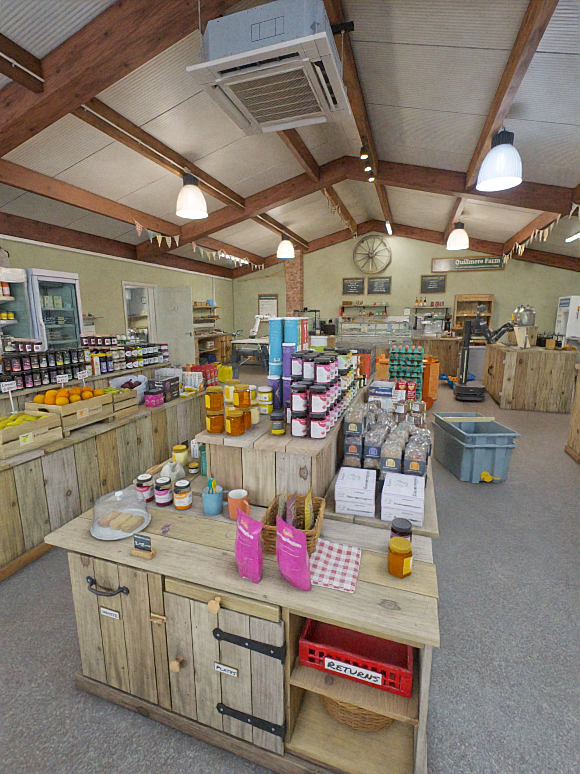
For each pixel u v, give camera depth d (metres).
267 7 2.239
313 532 1.156
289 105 2.788
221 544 1.267
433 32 2.979
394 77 3.684
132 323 14.115
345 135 5.279
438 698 1.358
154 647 1.218
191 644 1.160
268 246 10.161
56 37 2.895
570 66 2.974
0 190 4.655
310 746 1.123
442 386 7.214
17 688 1.400
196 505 1.528
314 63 2.382
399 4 2.790
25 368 2.467
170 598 1.154
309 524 1.261
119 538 1.295
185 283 9.455
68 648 1.568
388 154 5.570
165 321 8.385
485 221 7.711
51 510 2.259
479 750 1.195
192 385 3.774
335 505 1.427
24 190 4.422
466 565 2.075
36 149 4.085
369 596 1.031
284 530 1.060
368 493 1.381
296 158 5.302
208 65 2.364
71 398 2.465
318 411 1.429
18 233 5.376
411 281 10.132
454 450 3.210
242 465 1.520
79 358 2.871
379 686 1.046
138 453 2.970
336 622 0.996
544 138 4.094
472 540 2.304
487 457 3.062
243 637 1.083
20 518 2.082
